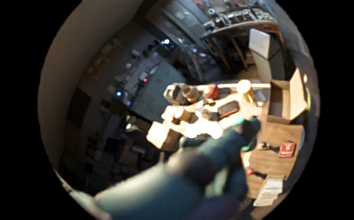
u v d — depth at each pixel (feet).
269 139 1.021
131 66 7.856
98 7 1.229
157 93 7.536
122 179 6.016
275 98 1.179
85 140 5.525
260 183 0.712
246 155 1.198
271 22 1.386
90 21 1.707
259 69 3.479
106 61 6.451
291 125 0.741
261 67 3.134
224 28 3.583
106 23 3.427
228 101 1.979
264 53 2.236
